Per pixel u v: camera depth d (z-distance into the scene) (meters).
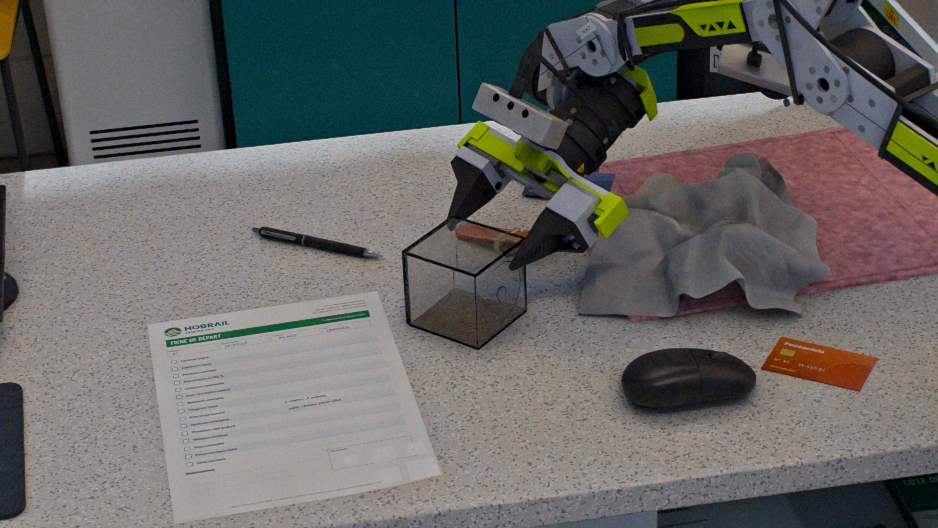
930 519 1.855
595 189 1.640
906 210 1.811
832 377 1.574
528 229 1.815
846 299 1.682
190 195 1.903
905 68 1.478
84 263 1.791
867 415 1.527
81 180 1.940
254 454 1.512
